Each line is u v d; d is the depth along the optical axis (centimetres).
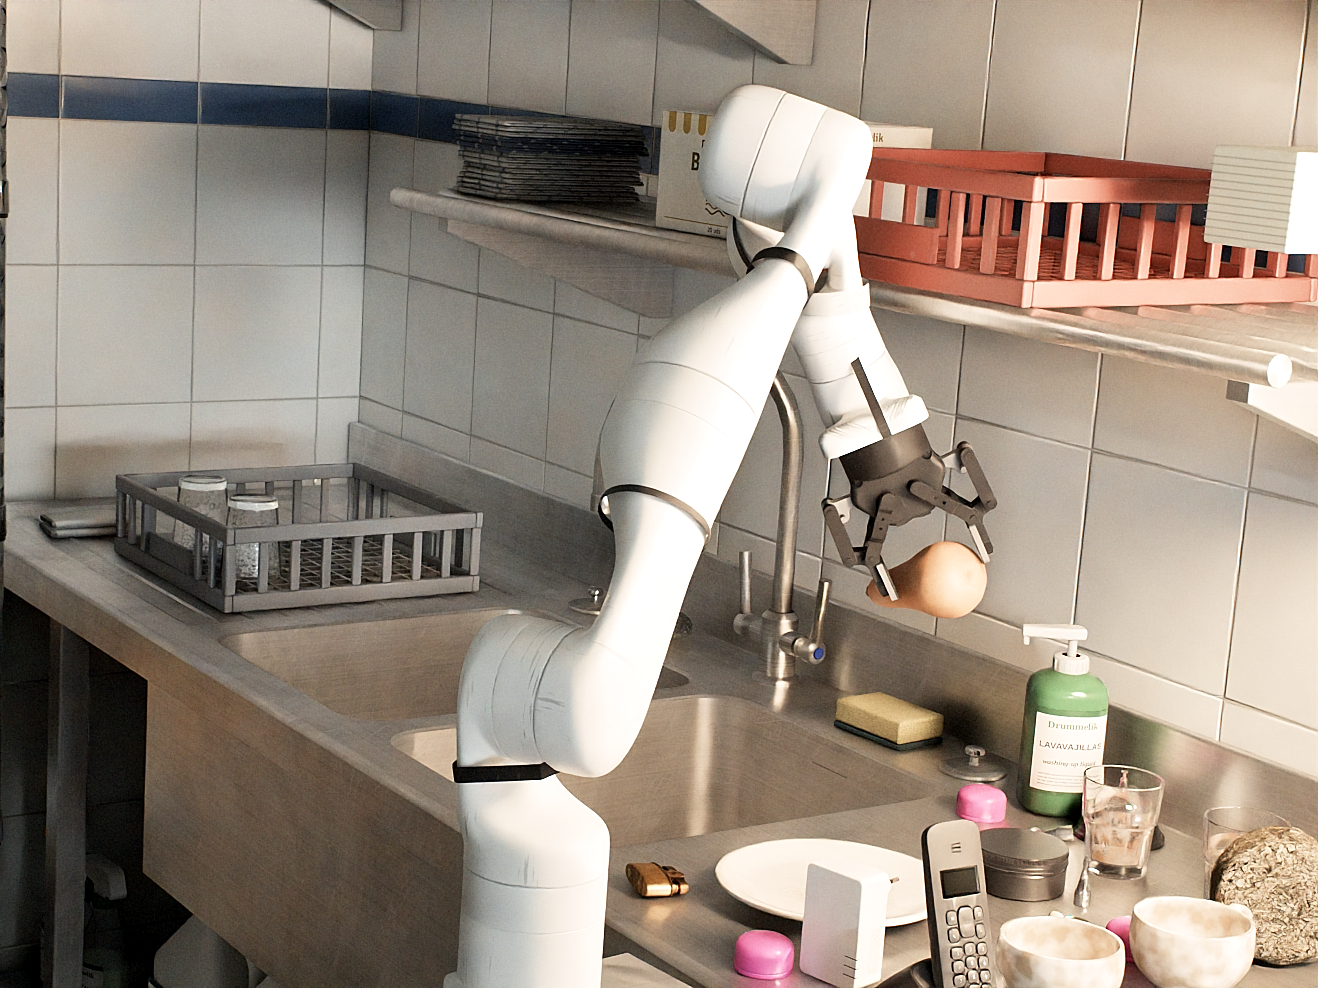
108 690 353.9
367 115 358.0
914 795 240.5
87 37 332.1
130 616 281.5
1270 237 179.6
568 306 315.8
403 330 353.9
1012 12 243.1
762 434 282.1
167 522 336.0
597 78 306.7
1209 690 226.5
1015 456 246.5
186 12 339.2
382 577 298.7
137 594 294.8
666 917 197.6
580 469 315.8
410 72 347.2
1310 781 214.9
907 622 262.3
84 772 309.4
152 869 278.5
